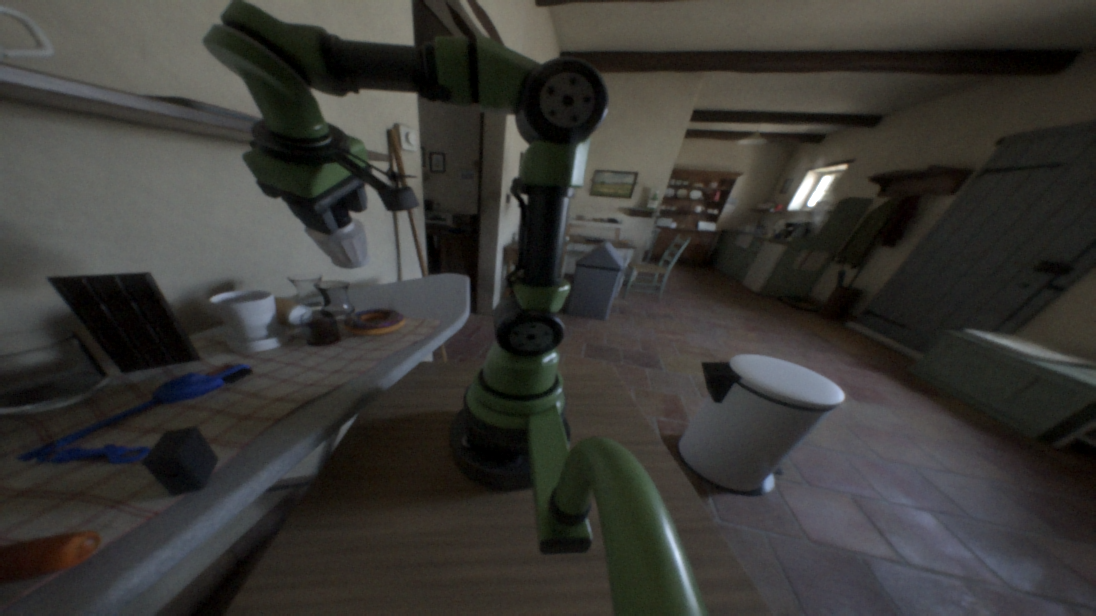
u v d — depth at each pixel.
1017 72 2.113
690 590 0.085
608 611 0.282
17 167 0.365
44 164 0.382
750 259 4.497
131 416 0.326
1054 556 0.977
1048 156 1.988
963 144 2.537
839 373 2.069
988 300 2.105
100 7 0.393
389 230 1.037
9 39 0.342
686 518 0.374
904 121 3.131
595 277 2.485
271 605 0.268
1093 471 1.358
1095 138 1.809
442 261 2.590
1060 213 1.873
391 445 0.446
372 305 0.692
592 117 0.225
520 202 0.272
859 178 3.521
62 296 0.333
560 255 0.300
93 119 0.409
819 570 0.883
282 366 0.437
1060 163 1.923
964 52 2.086
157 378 0.390
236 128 0.440
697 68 2.435
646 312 2.984
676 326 2.681
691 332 2.574
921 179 2.788
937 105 2.834
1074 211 1.819
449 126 3.436
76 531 0.221
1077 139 1.879
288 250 0.713
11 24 0.341
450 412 0.523
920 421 1.616
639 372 1.876
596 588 0.299
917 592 0.849
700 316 2.994
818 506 1.083
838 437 1.443
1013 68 2.085
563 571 0.310
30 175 0.375
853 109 3.310
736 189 5.415
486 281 2.393
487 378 0.367
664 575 0.087
